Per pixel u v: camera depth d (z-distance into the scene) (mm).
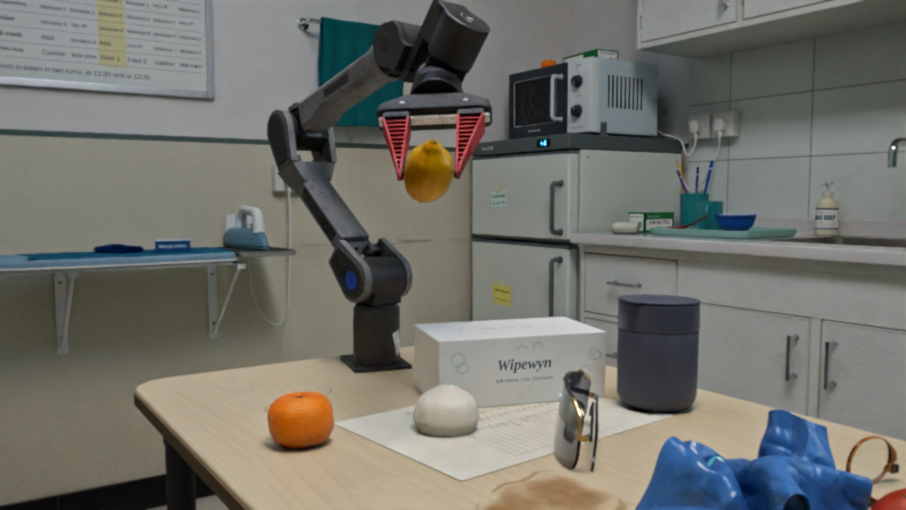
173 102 2365
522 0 3083
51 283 2212
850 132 2261
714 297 2023
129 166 2307
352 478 639
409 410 840
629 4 2968
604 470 657
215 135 2443
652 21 2461
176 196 2389
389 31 952
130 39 2276
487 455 693
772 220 2479
